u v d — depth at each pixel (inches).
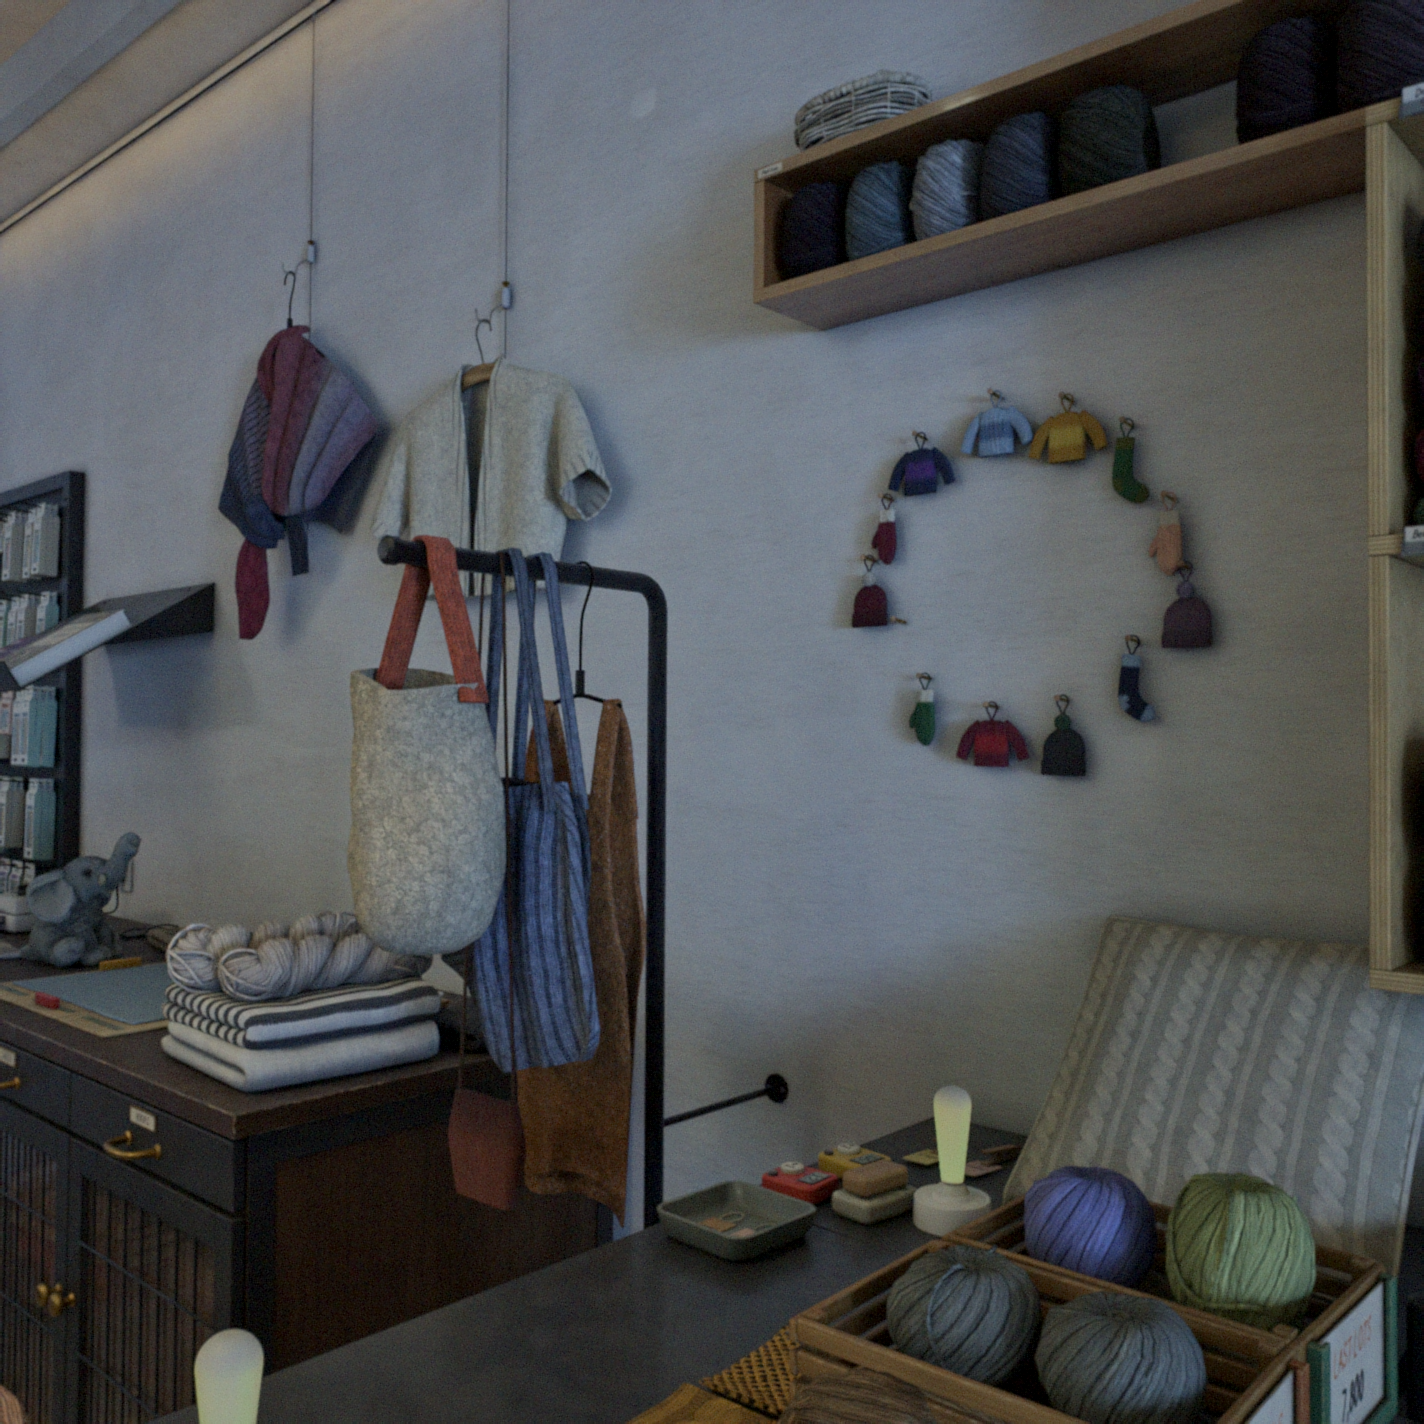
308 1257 66.24
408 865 54.24
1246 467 58.25
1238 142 54.65
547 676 90.33
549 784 59.04
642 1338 42.36
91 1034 79.69
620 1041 61.46
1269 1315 35.44
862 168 68.19
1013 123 60.51
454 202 98.76
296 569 108.16
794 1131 74.82
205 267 125.76
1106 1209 38.93
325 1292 66.93
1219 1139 49.25
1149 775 60.99
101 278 142.07
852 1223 52.54
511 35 94.49
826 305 70.13
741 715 78.20
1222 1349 34.15
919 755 69.61
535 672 59.94
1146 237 60.37
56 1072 77.87
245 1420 30.14
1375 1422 35.74
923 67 70.34
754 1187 53.62
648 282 84.36
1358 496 55.07
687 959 80.79
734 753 78.51
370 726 56.45
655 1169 67.62
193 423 126.79
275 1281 64.87
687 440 81.70
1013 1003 65.54
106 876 103.72
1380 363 47.34
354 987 73.26
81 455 144.72
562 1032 58.00
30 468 154.69
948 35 69.31
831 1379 29.07
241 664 119.42
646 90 84.85
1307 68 51.83
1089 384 63.44
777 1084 75.54
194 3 112.33
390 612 103.40
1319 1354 32.79
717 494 79.89
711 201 80.73
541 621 90.89
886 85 65.90
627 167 85.92
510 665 93.10
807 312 71.30
